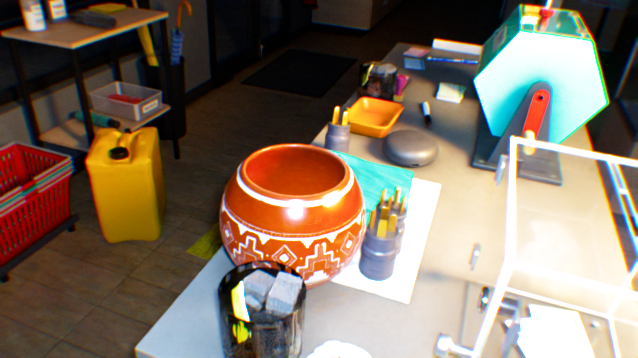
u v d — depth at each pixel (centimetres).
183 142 278.7
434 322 52.9
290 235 47.0
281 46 456.1
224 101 334.3
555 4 111.5
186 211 220.6
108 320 163.8
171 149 270.7
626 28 618.1
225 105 328.3
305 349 48.9
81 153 243.2
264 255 48.1
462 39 516.7
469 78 125.5
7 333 156.5
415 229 66.8
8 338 154.9
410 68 130.0
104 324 162.2
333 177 59.2
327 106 336.0
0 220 164.6
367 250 55.9
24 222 175.9
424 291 57.0
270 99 341.6
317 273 49.6
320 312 53.4
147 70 256.3
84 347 153.7
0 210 162.6
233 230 49.5
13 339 154.7
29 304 167.8
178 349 48.1
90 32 187.8
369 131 91.0
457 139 93.4
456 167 83.6
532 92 75.5
